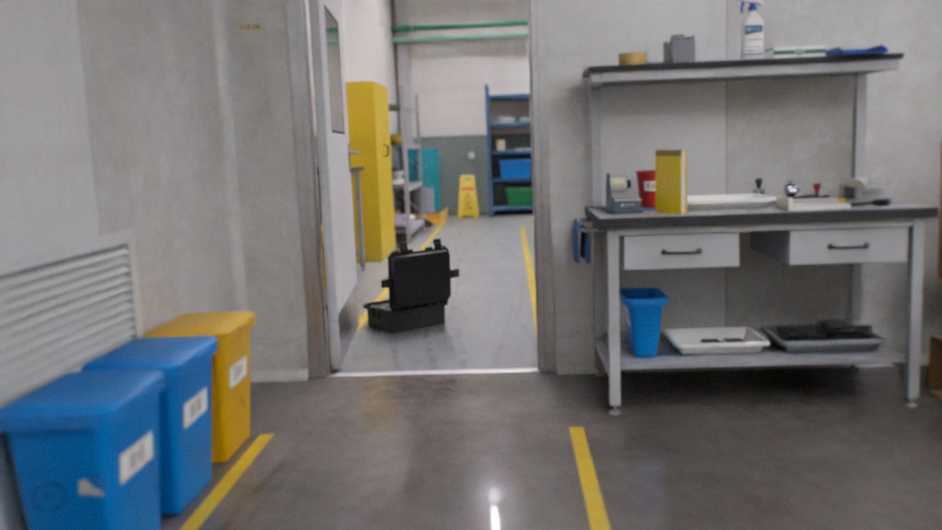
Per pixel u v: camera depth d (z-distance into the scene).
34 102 2.213
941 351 3.258
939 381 3.275
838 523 2.204
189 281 3.236
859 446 2.737
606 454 2.753
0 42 2.072
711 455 2.709
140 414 2.120
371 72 10.267
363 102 7.506
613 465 2.658
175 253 3.109
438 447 2.878
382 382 3.711
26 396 2.027
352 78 8.983
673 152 3.054
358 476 2.650
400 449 2.873
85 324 2.453
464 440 2.937
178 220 3.148
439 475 2.632
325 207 3.829
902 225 3.006
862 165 3.493
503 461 2.728
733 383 3.489
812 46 3.230
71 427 1.915
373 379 3.765
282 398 3.528
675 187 3.061
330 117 3.958
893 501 2.321
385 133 8.131
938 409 3.067
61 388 2.075
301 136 3.670
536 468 2.658
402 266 4.617
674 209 3.078
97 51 2.564
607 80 3.255
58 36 2.343
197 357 2.431
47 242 2.254
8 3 2.111
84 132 2.470
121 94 2.715
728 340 3.382
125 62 2.751
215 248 3.532
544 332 3.745
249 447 2.951
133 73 2.807
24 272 2.182
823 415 3.050
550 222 3.673
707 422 3.024
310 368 3.815
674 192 3.069
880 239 3.016
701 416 3.092
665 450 2.768
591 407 3.247
